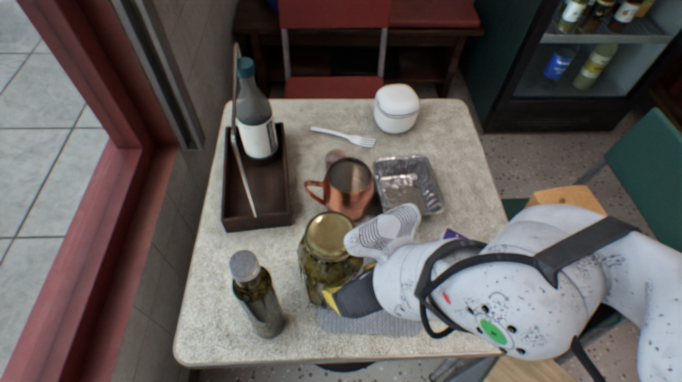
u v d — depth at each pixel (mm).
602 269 217
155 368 907
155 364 907
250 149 747
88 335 747
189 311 613
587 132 1958
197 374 1201
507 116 1801
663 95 1880
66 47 741
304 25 1240
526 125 1858
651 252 197
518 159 1828
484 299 215
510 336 208
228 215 712
